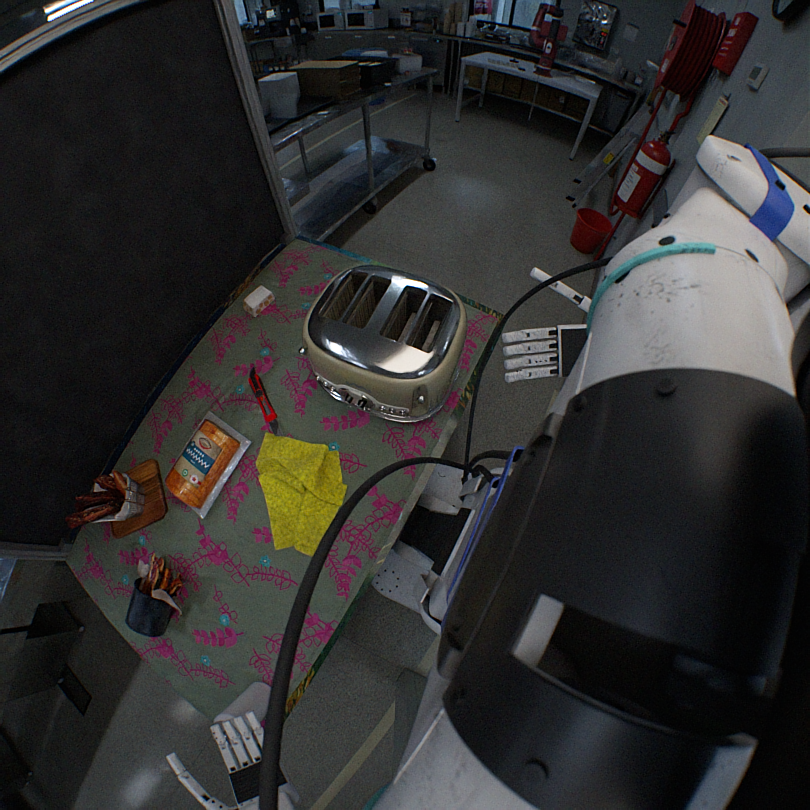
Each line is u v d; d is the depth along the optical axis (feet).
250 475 2.101
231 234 2.396
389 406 1.931
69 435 1.683
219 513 1.987
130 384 2.117
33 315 1.163
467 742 0.166
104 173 1.177
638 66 6.775
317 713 3.260
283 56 11.918
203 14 0.957
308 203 6.204
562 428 0.343
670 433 0.205
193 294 2.365
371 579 1.853
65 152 0.885
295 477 1.976
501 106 10.836
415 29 9.284
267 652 1.628
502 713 0.166
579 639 0.539
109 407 1.977
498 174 7.991
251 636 1.665
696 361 0.227
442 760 0.178
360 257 2.906
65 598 2.882
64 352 1.458
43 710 2.353
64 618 3.119
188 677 1.493
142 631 1.379
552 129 9.988
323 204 6.166
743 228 0.278
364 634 3.788
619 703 0.215
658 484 0.192
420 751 0.214
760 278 0.232
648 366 0.265
